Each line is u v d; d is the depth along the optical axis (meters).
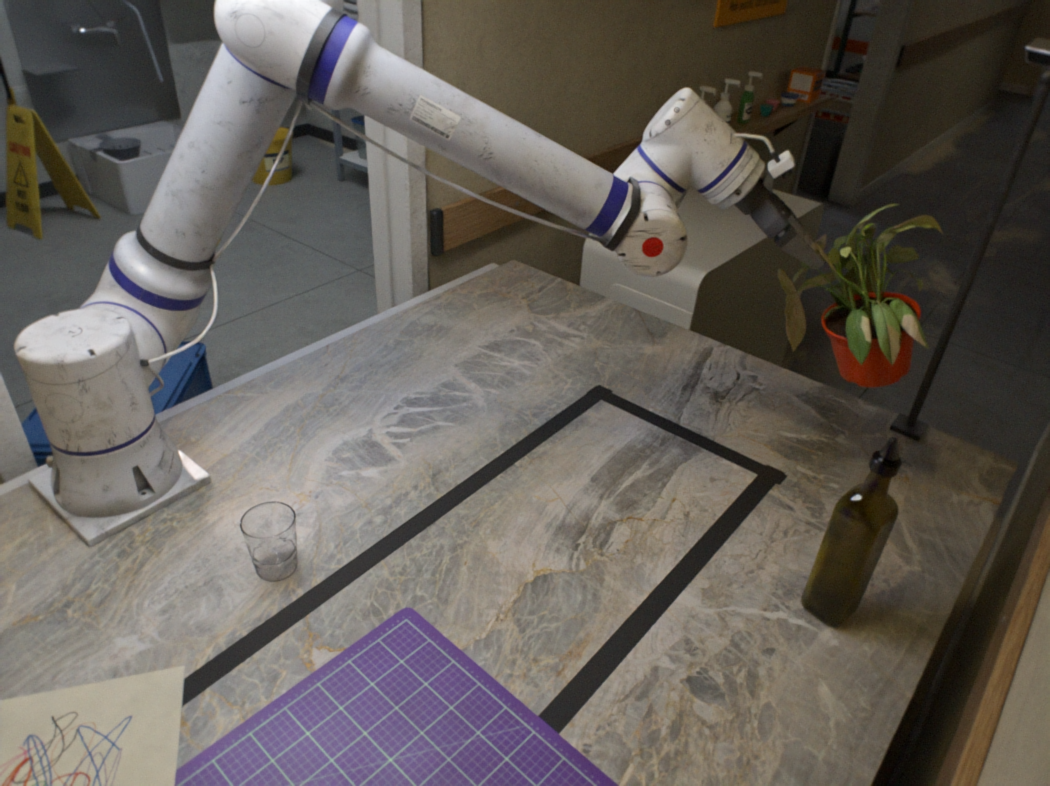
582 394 1.620
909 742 1.799
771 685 1.058
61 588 1.129
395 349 1.728
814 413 1.607
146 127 4.683
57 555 1.181
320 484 1.347
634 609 1.155
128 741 0.941
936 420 3.055
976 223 4.918
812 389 1.682
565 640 1.102
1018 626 0.957
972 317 3.818
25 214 4.000
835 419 1.593
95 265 3.785
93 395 1.137
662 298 2.088
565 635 1.110
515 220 2.256
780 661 1.091
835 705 1.036
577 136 2.370
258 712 0.980
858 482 1.428
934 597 1.204
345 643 1.078
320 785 0.907
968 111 6.870
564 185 1.040
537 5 2.004
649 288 2.103
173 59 4.740
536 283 2.037
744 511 1.346
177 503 1.289
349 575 1.180
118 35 4.170
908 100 5.162
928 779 1.212
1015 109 7.674
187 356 2.571
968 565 1.266
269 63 0.942
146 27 4.535
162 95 4.765
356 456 1.415
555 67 2.159
